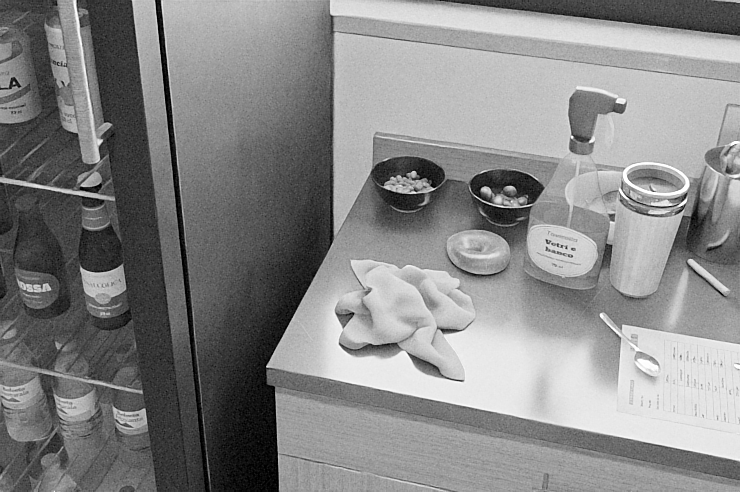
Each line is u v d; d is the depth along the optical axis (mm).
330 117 1614
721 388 1199
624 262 1322
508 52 1470
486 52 1483
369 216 1501
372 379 1198
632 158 1516
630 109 1474
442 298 1302
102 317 1340
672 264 1415
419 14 1513
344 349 1243
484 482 1242
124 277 1329
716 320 1310
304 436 1281
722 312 1325
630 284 1335
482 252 1383
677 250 1445
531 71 1481
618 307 1328
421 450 1240
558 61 1462
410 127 1586
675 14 1480
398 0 1560
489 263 1370
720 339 1277
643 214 1262
